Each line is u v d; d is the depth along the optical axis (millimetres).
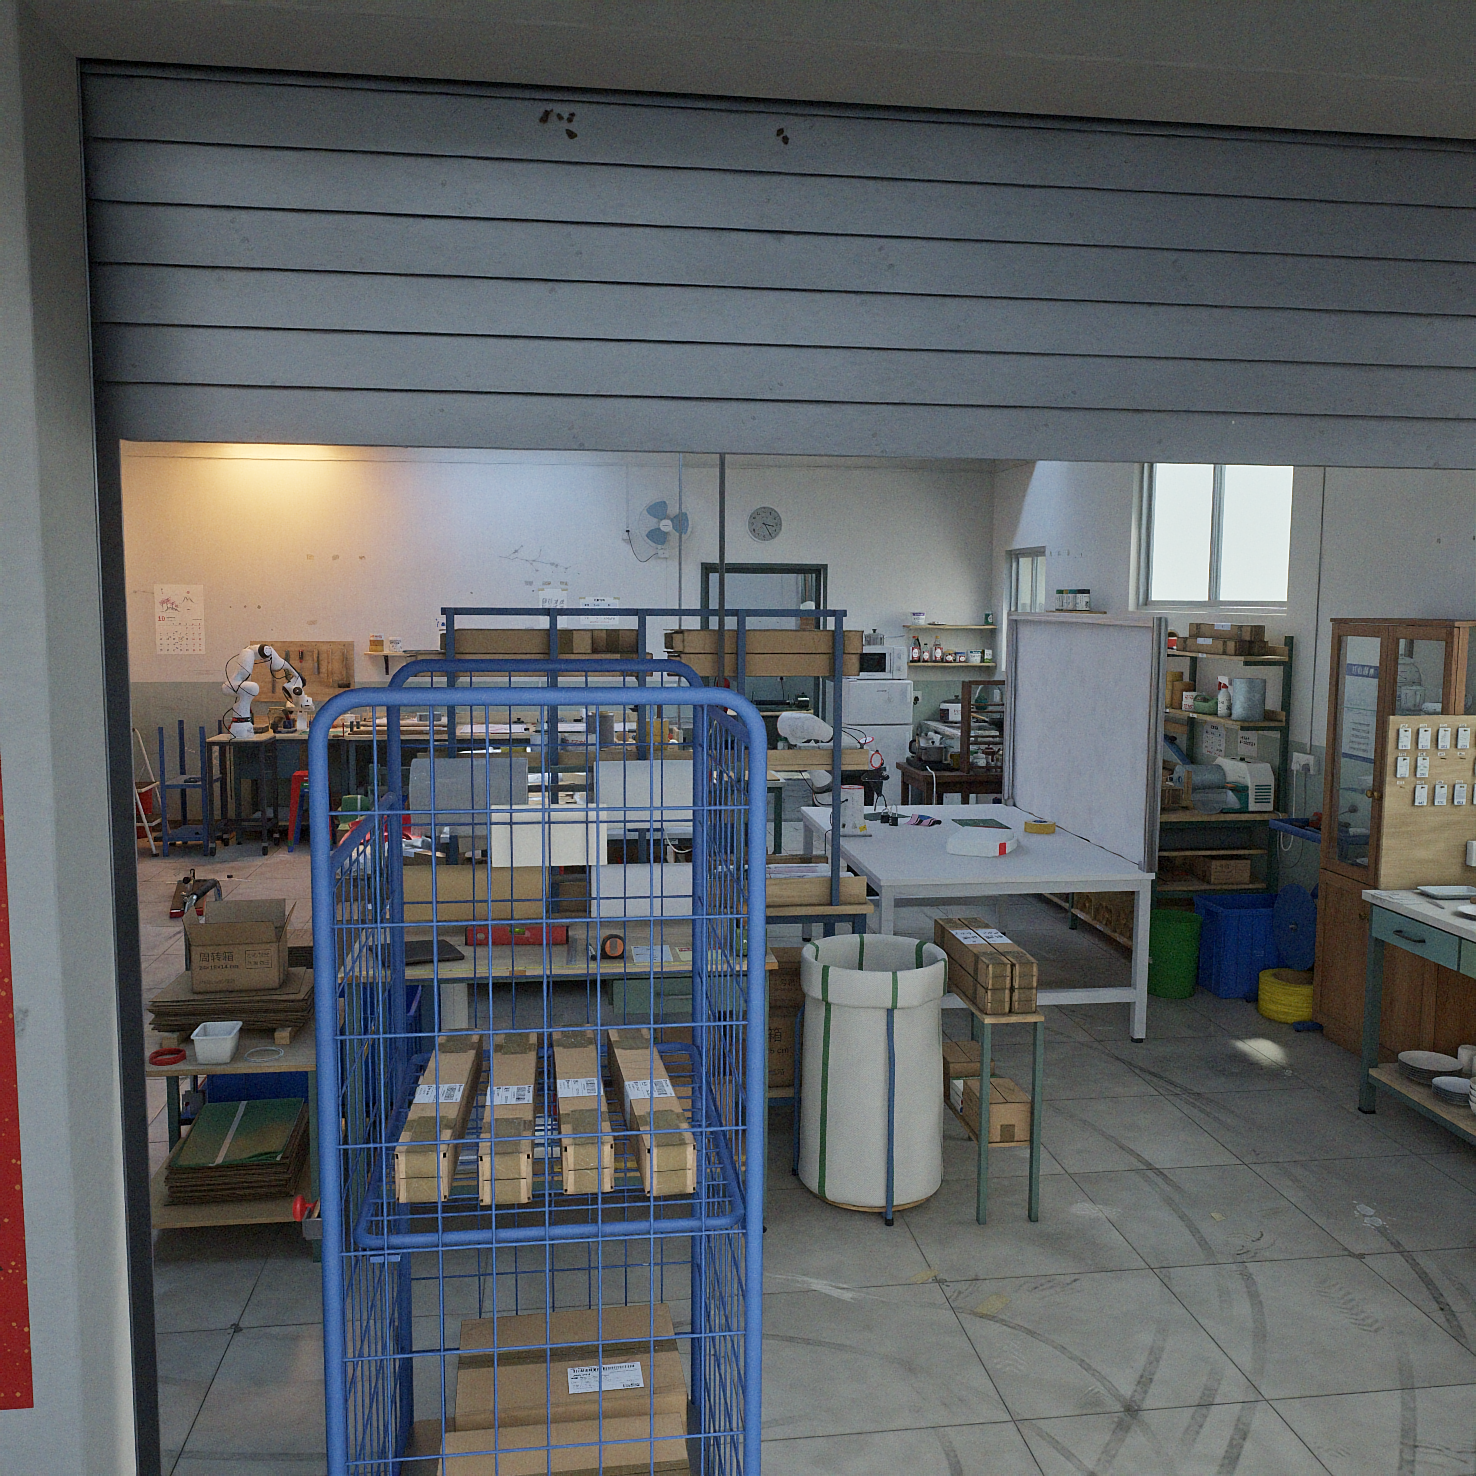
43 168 1233
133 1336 1465
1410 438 1627
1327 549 6048
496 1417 1829
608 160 1422
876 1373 3116
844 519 10551
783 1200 4005
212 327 1419
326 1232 1760
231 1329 3284
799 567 10529
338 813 1715
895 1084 3855
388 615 10147
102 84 1348
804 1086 3995
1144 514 8096
